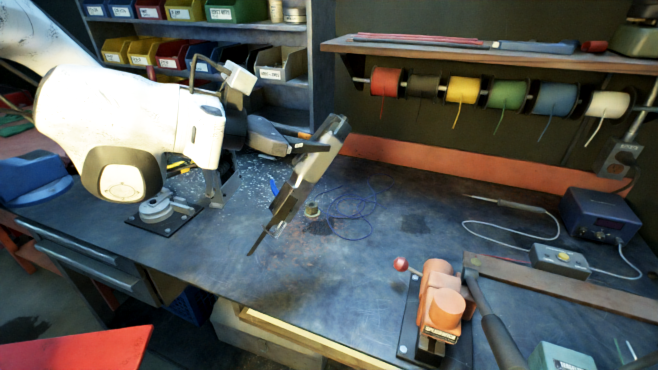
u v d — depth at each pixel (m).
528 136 0.864
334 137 0.473
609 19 0.675
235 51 0.969
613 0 0.657
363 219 0.808
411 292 0.596
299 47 0.957
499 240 0.742
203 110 0.326
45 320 1.487
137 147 0.343
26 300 1.583
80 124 0.301
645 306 0.573
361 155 1.096
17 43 0.289
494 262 0.665
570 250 0.714
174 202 0.829
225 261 0.677
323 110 0.956
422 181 0.975
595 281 0.637
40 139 1.234
